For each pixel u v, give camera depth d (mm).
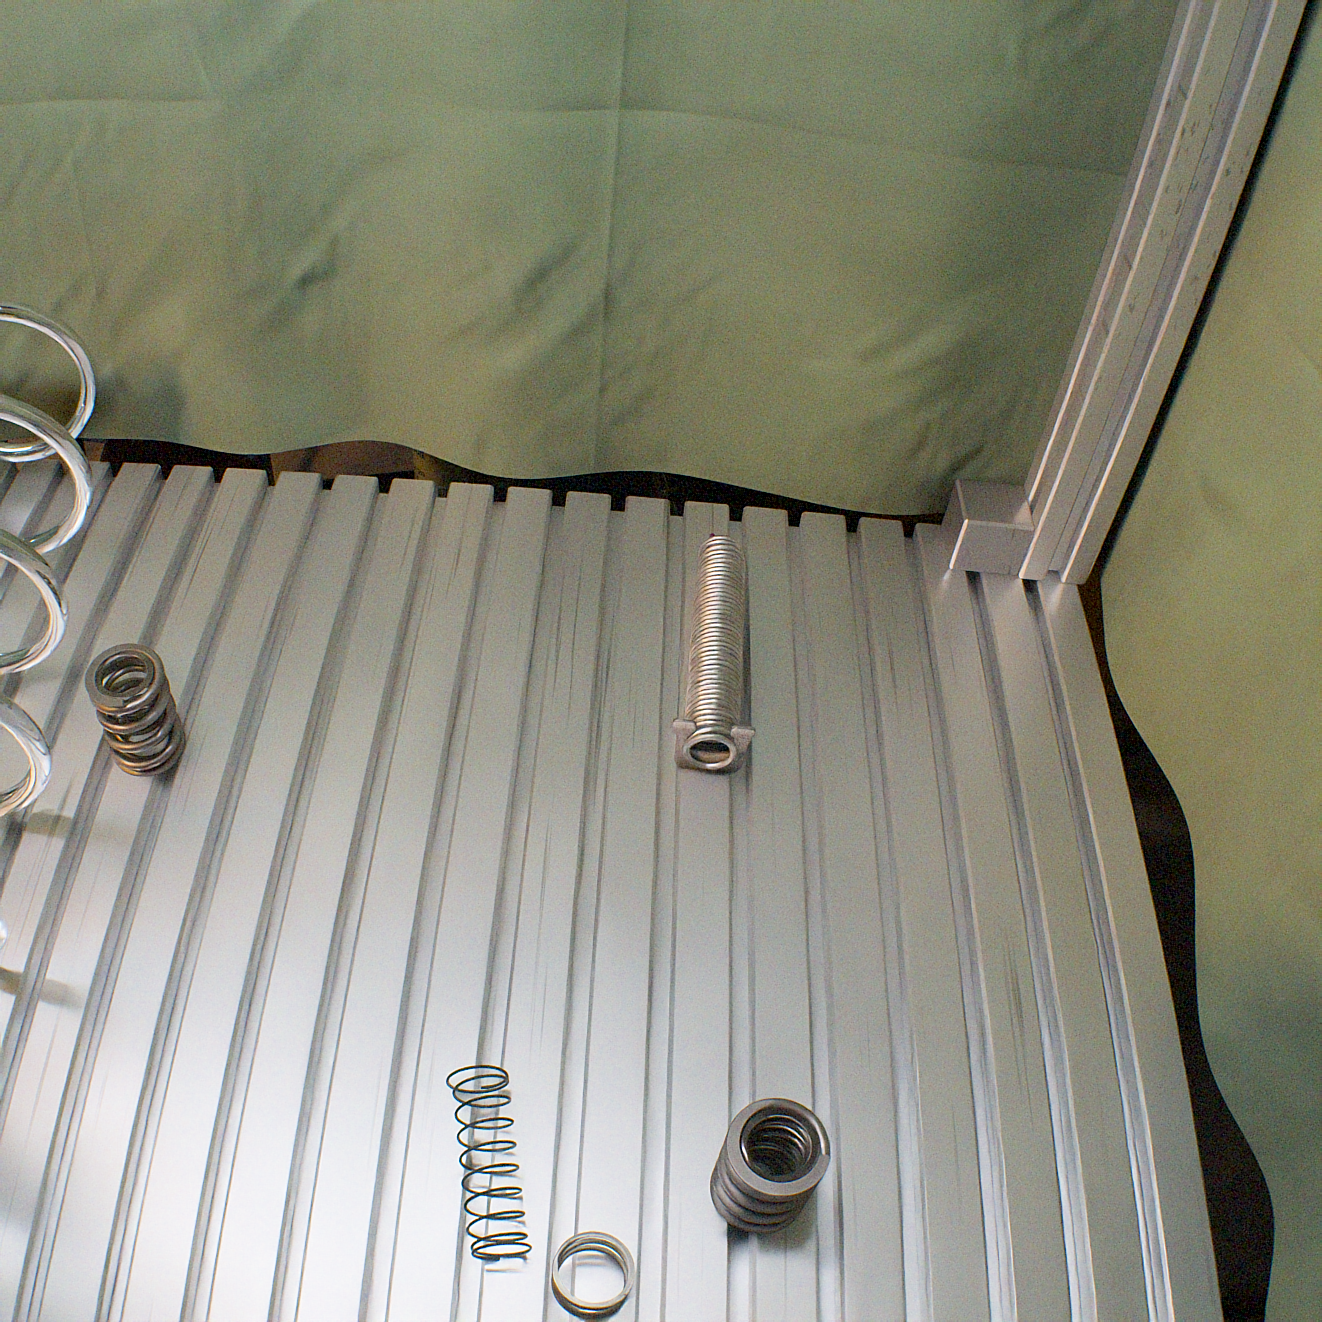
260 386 658
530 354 632
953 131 529
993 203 557
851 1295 416
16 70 516
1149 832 1494
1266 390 488
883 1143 458
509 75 518
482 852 532
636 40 515
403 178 572
